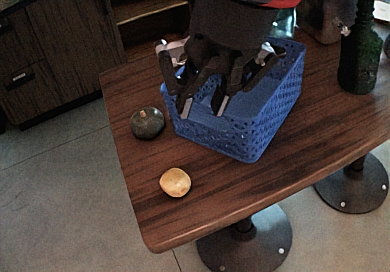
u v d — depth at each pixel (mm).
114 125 690
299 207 1277
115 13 1975
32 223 1436
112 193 1511
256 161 549
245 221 1084
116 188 1531
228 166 552
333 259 1067
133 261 1223
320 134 567
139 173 575
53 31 1656
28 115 1927
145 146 624
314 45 806
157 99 732
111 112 728
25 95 1830
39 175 1688
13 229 1419
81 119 2008
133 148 626
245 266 1111
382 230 1092
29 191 1606
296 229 1204
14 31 1543
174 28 2498
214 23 243
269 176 520
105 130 1877
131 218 1386
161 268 1183
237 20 233
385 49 731
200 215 489
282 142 570
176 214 497
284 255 1117
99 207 1458
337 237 1131
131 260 1228
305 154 539
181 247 1242
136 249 1264
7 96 1775
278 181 509
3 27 1495
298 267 1080
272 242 1160
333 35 776
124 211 1421
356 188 1238
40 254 1292
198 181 539
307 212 1250
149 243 465
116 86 809
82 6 1634
